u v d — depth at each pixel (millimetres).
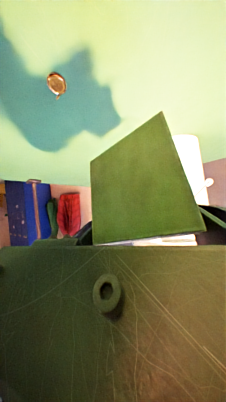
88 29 118
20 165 407
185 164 339
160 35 129
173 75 173
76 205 1553
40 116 215
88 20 112
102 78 164
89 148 353
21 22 108
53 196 2212
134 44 133
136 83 177
